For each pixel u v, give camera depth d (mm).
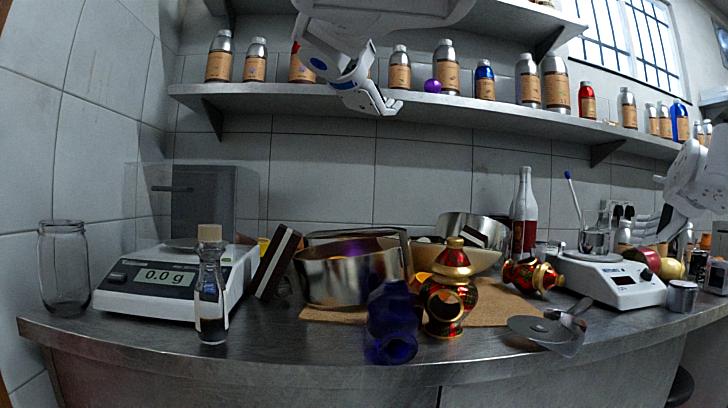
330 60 442
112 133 611
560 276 523
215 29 878
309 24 375
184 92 685
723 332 614
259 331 386
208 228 327
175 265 438
